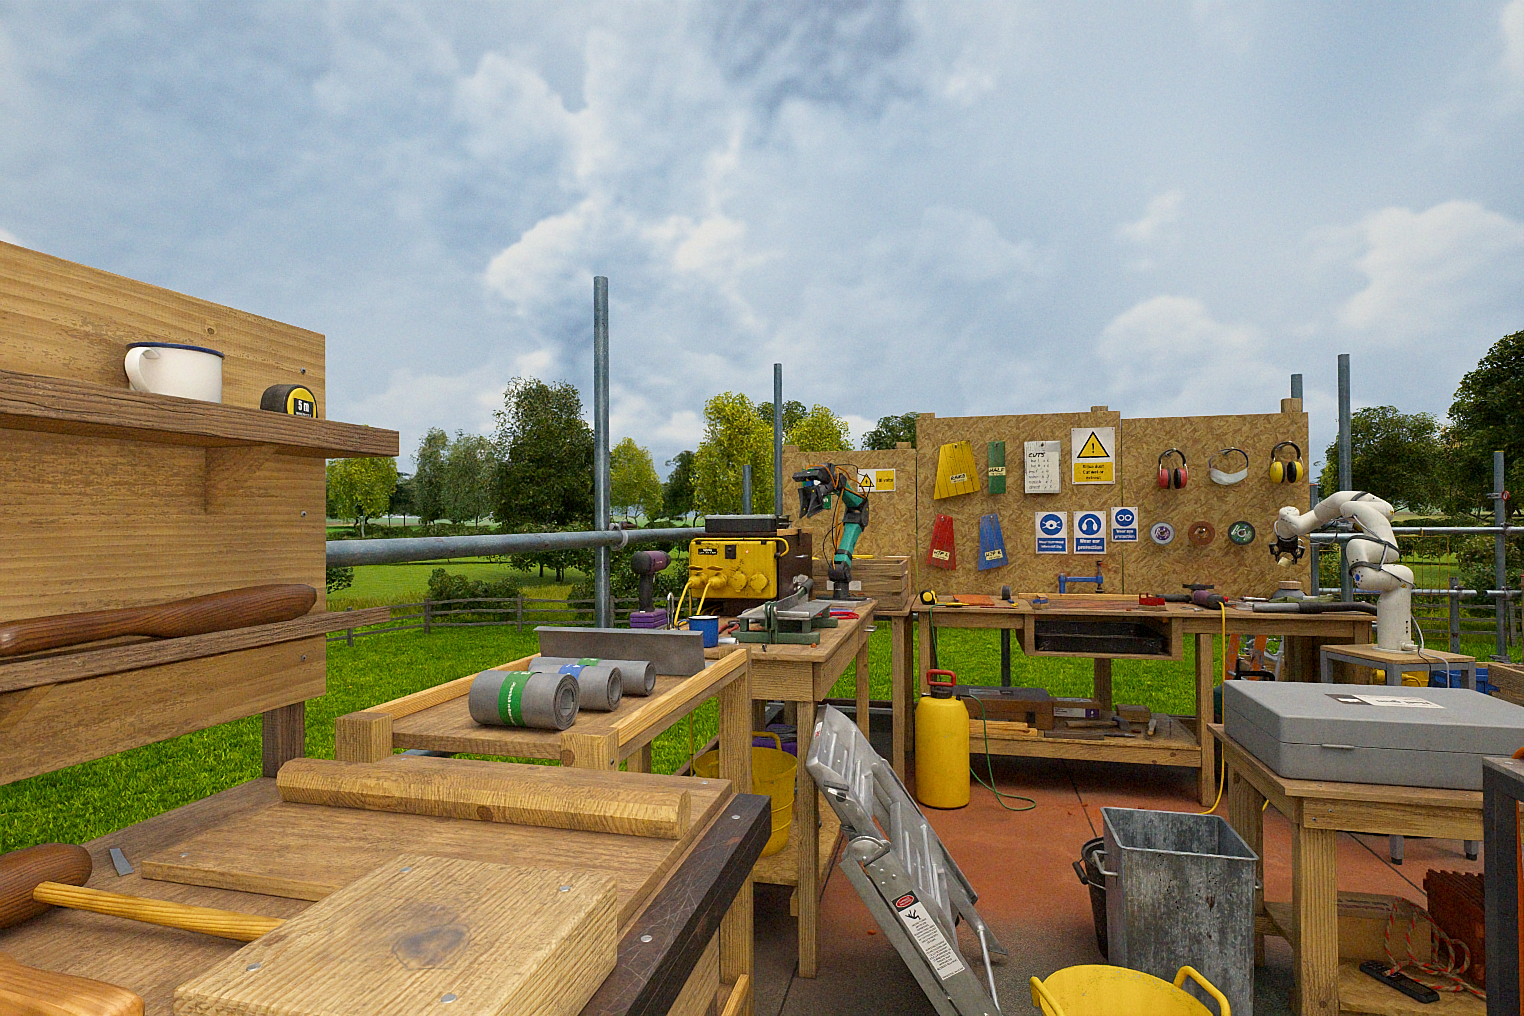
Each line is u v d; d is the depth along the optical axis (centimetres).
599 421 257.1
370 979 47.8
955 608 345.7
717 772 250.4
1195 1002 155.1
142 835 87.8
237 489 95.6
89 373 82.5
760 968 210.0
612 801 82.2
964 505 405.1
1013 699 355.1
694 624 213.6
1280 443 363.1
